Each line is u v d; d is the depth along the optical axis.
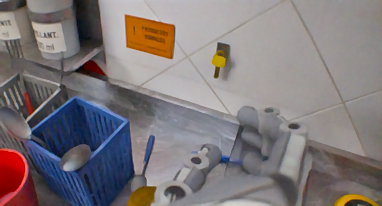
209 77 0.480
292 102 0.450
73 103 0.394
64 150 0.416
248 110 0.178
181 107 0.520
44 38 0.427
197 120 0.527
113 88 0.557
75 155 0.259
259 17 0.380
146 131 0.536
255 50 0.416
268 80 0.441
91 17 0.482
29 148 0.335
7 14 0.440
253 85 0.458
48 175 0.364
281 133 0.142
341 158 0.457
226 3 0.385
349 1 0.320
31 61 0.451
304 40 0.376
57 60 0.456
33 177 0.424
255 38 0.403
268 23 0.381
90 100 0.590
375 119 0.409
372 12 0.317
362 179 0.469
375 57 0.350
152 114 0.563
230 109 0.510
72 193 0.357
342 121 0.436
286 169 0.109
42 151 0.311
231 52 0.433
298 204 0.119
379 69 0.358
